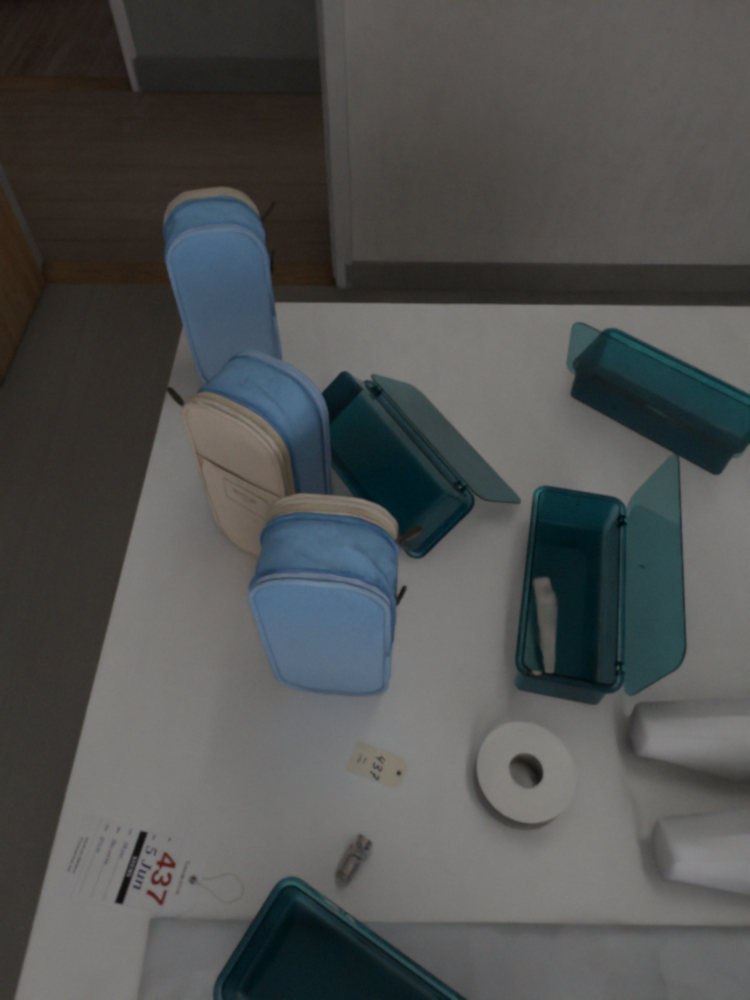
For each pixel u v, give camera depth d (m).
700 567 0.726
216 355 0.819
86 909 0.550
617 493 0.779
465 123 1.939
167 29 2.952
